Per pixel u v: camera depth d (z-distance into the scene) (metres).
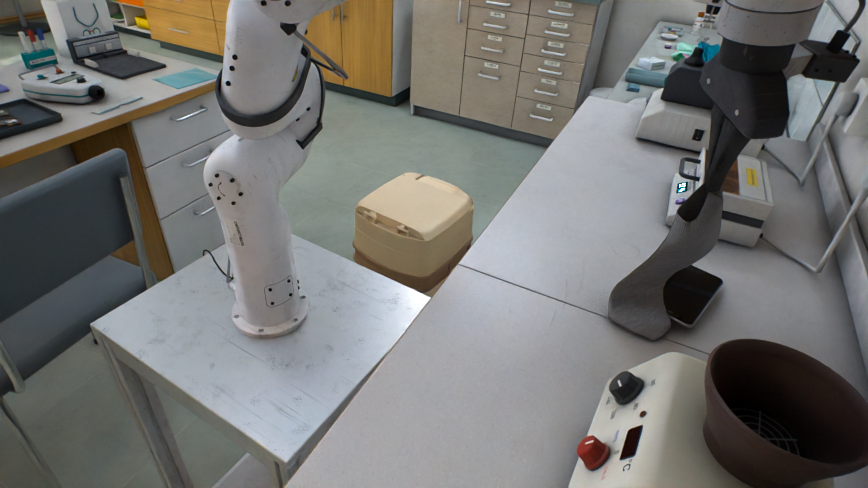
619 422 0.428
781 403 0.384
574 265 0.790
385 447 0.524
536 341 0.655
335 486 0.488
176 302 0.864
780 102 0.465
